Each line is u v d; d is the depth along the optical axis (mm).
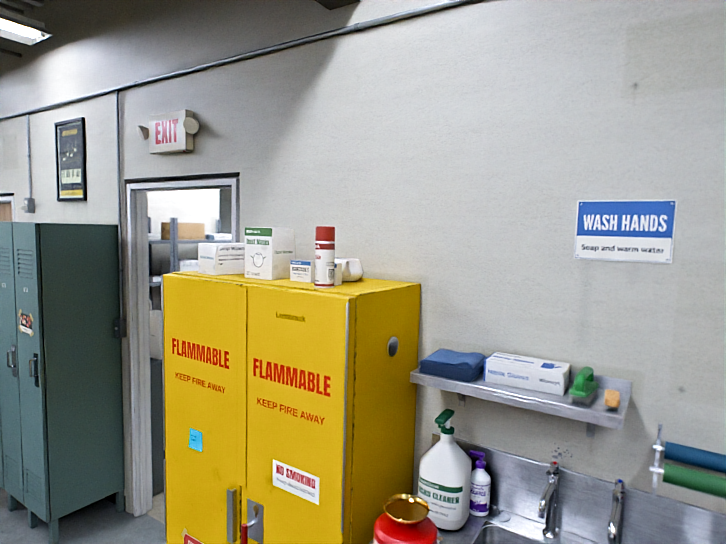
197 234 4440
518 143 1528
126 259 2849
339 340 1399
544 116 1479
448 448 1518
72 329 2679
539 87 1482
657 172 1323
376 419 1552
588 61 1401
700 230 1278
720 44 1229
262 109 2144
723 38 1225
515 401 1365
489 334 1623
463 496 1492
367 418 1504
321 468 1470
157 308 4553
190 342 1795
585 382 1377
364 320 1446
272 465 1591
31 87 3380
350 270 1698
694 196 1280
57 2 3100
